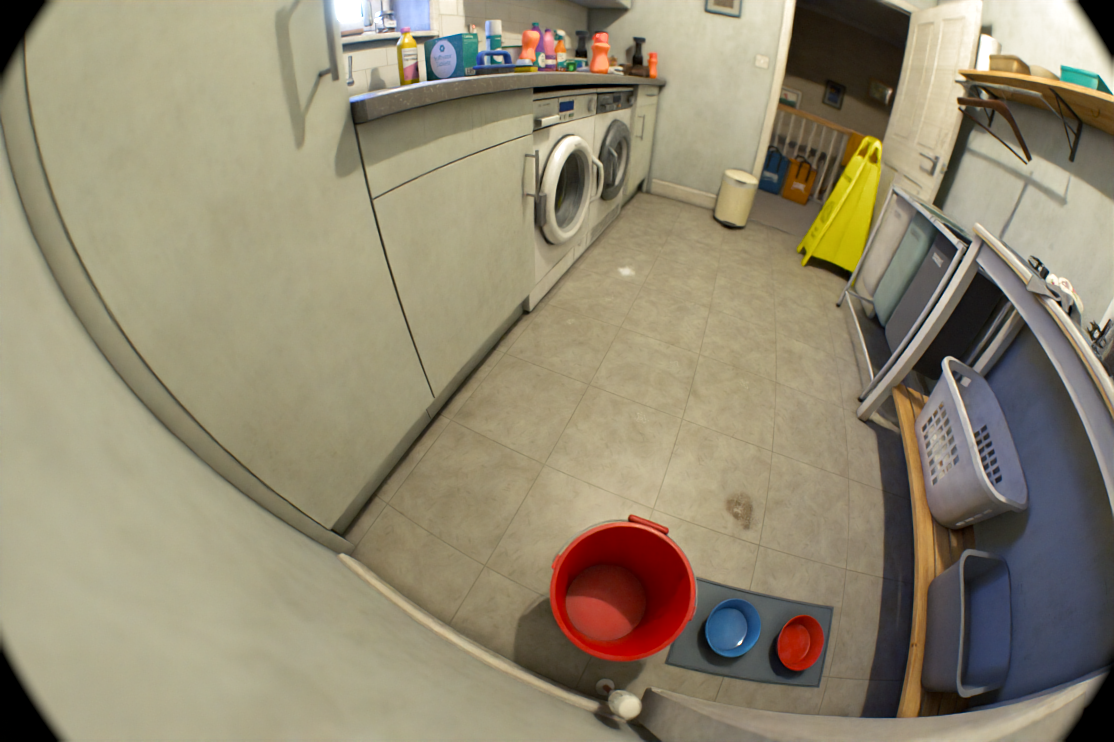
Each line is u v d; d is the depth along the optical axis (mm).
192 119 196
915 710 238
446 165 670
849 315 1574
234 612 128
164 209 214
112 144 110
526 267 1199
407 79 831
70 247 103
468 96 628
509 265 1087
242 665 87
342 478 678
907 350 851
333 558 605
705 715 254
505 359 1273
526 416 1105
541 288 1460
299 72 295
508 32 1248
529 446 1031
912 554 687
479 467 977
